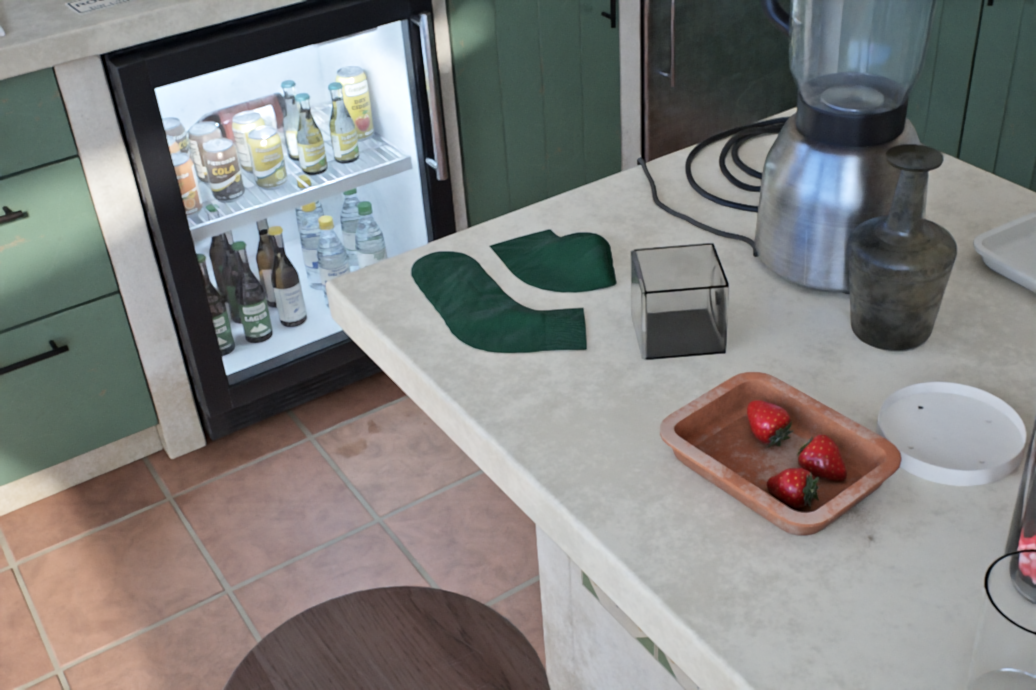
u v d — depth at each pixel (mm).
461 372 1131
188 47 2054
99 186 2144
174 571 2235
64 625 2142
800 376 1095
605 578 943
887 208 1141
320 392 2591
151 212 2180
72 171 2099
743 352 1130
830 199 1140
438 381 1122
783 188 1170
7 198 2058
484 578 2175
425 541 2261
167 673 2038
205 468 2473
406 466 2440
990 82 2655
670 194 1391
